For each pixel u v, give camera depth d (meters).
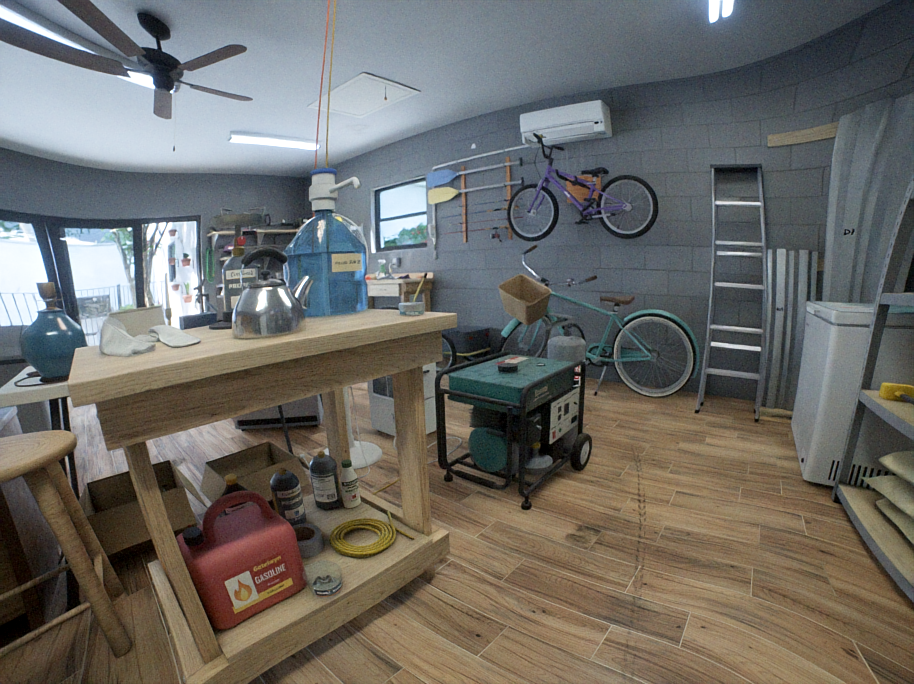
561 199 3.541
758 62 2.241
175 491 1.305
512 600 1.131
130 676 0.785
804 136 2.153
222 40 1.946
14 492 0.900
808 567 1.043
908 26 1.911
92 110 2.557
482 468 1.790
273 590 0.836
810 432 1.509
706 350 2.574
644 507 1.578
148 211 4.234
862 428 1.312
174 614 0.771
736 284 2.440
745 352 2.740
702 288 2.897
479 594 1.167
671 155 2.825
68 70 2.155
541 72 2.826
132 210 4.059
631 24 1.980
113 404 0.505
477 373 1.811
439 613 1.085
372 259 5.301
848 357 1.312
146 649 0.841
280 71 2.479
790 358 2.390
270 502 1.693
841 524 1.223
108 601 0.808
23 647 0.885
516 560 1.330
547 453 1.869
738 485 1.617
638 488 1.739
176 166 4.172
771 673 0.759
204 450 2.197
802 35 2.039
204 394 0.640
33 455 0.708
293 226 5.950
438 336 1.106
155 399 0.566
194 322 1.238
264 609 0.815
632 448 2.169
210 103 2.742
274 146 4.294
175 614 0.771
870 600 0.937
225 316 1.008
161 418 0.575
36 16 1.812
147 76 2.121
